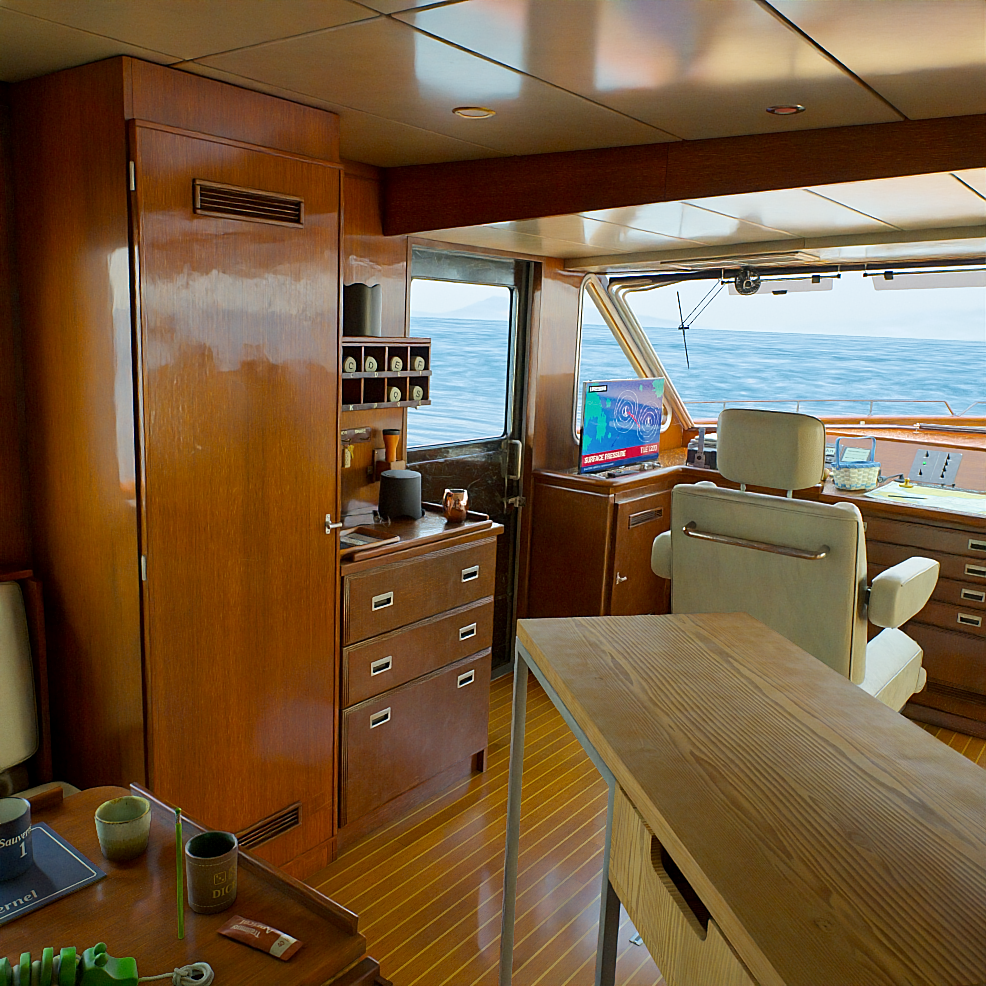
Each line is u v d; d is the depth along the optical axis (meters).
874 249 3.318
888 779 1.205
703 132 2.258
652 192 2.448
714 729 1.333
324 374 2.284
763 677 1.541
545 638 1.684
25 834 1.329
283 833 2.393
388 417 3.214
